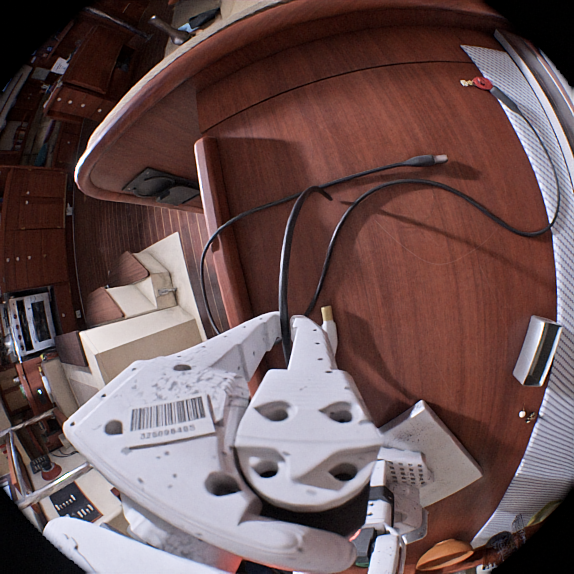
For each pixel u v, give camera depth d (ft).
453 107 0.469
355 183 0.630
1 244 2.897
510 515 0.423
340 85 0.583
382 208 0.615
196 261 3.755
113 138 0.778
